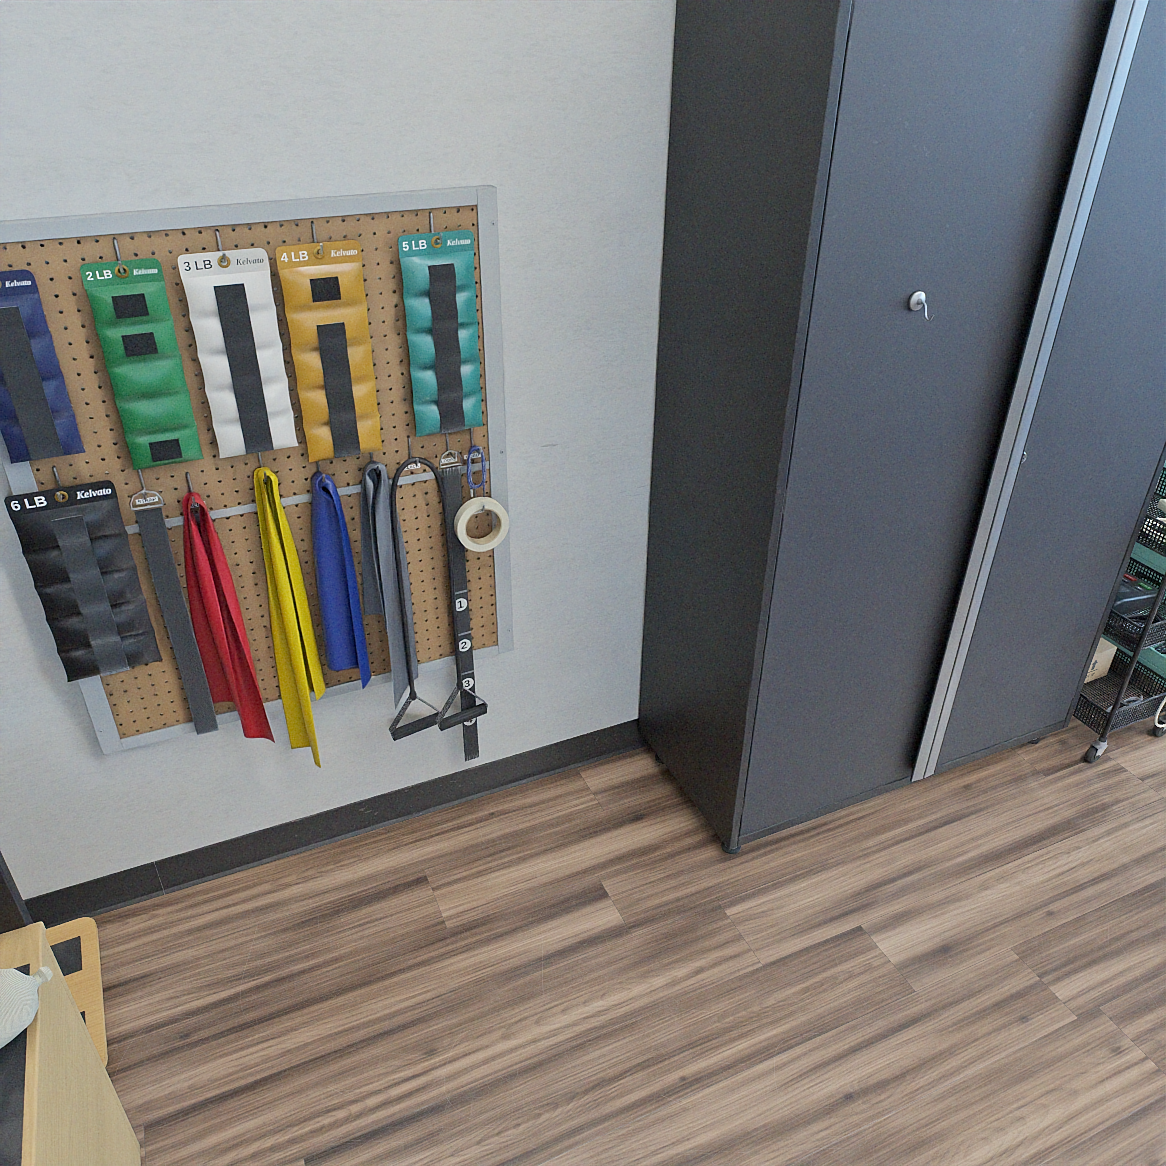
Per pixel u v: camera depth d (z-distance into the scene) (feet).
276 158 5.055
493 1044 6.142
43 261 4.779
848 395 5.467
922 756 7.520
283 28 4.782
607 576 7.422
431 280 5.461
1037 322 5.673
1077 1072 6.002
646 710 8.117
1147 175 5.577
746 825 7.157
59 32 4.430
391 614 6.391
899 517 6.160
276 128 4.986
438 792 7.805
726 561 6.315
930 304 5.383
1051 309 5.662
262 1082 5.924
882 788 7.681
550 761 8.167
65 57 4.484
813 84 4.562
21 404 4.941
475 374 5.914
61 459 5.275
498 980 6.535
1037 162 5.197
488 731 7.713
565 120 5.574
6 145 4.557
